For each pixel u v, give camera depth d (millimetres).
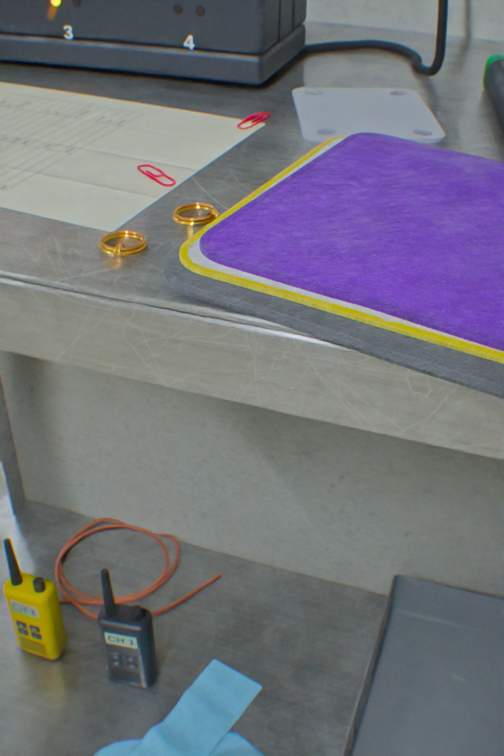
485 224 374
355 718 882
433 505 1022
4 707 942
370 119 519
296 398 346
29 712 938
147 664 942
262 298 337
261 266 348
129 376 369
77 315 360
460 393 318
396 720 934
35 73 606
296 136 499
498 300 321
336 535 1105
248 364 344
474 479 980
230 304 335
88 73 605
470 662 998
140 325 351
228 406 1042
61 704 948
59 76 599
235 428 1058
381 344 315
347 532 1095
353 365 327
